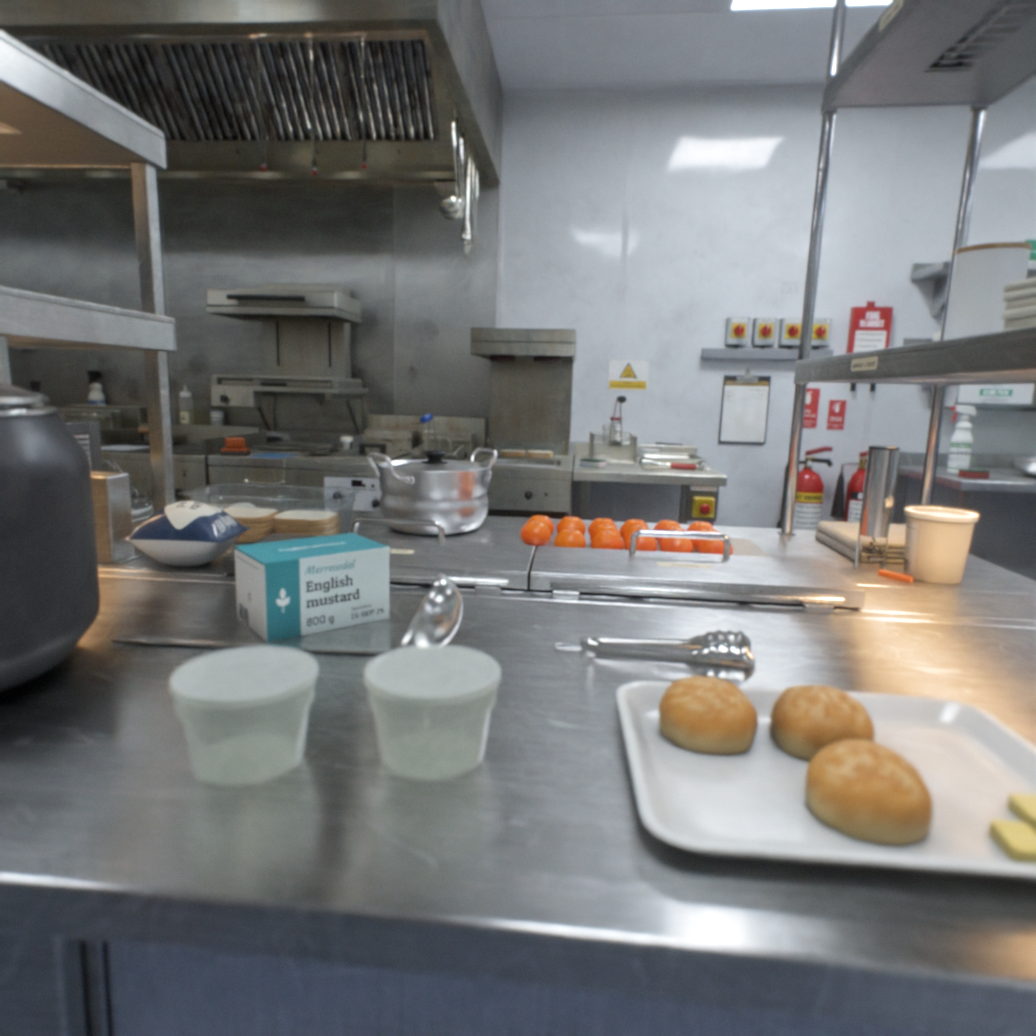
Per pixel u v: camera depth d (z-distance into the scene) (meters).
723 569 1.155
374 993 0.500
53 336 1.070
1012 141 3.246
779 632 0.959
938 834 0.519
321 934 0.436
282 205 3.626
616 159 3.428
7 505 0.653
